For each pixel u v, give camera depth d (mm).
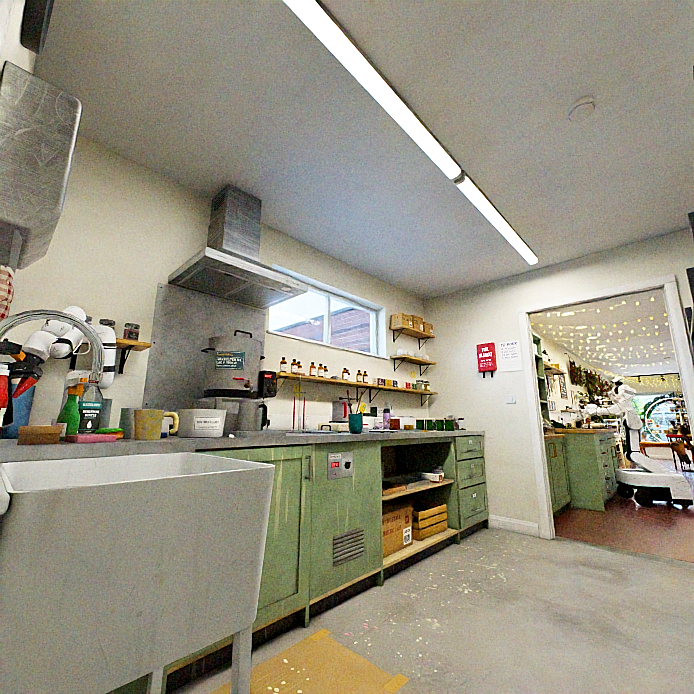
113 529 594
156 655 624
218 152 1904
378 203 2340
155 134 1787
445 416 3751
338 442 1967
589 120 1693
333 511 1866
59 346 1232
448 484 2909
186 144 1850
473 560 2456
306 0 1168
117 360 1771
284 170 2038
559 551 2637
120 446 1087
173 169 2034
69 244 1694
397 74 1474
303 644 1511
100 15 1265
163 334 1950
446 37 1332
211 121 1708
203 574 696
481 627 1650
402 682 1291
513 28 1300
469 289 3789
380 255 3066
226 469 1011
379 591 1998
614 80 1495
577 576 2206
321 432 2022
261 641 1517
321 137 1801
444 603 1868
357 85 1523
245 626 750
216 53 1393
